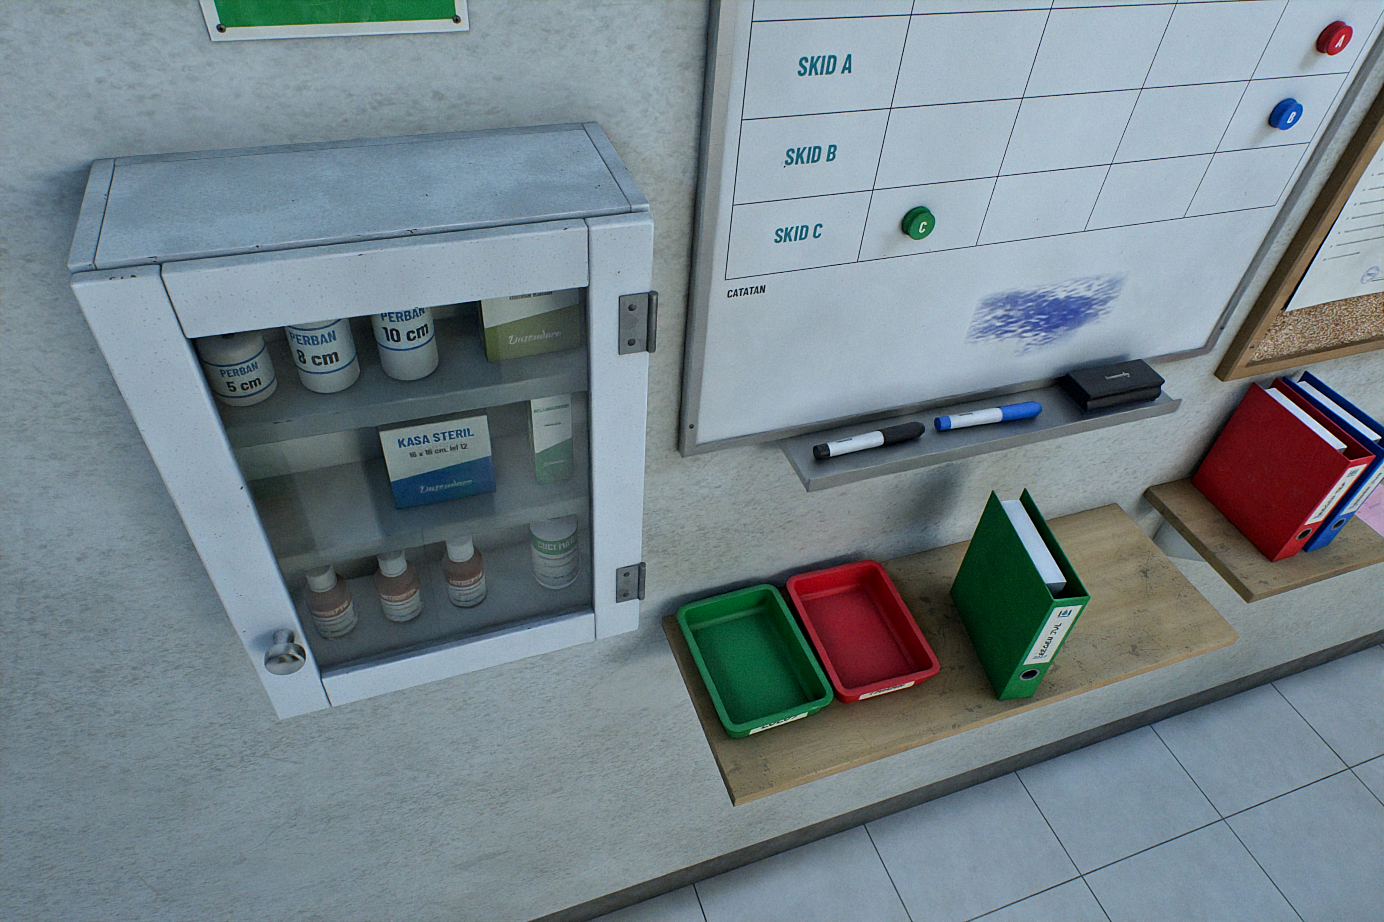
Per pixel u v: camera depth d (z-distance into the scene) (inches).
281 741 41.74
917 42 28.39
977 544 44.69
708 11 25.91
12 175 22.60
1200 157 36.29
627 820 60.51
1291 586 49.74
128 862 43.94
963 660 45.12
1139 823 79.53
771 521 43.52
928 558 49.94
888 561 49.56
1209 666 81.44
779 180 30.05
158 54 21.95
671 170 28.93
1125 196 36.29
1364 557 51.45
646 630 46.07
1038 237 36.12
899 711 42.70
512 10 24.07
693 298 32.12
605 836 61.00
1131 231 37.82
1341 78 36.06
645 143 27.99
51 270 24.43
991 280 36.86
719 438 37.55
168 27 21.66
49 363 26.12
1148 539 52.31
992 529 43.07
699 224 30.08
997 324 38.84
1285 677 92.31
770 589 45.50
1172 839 78.68
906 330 37.10
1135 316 41.86
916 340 37.72
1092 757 83.94
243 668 37.56
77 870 42.94
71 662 34.06
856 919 71.80
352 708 41.93
